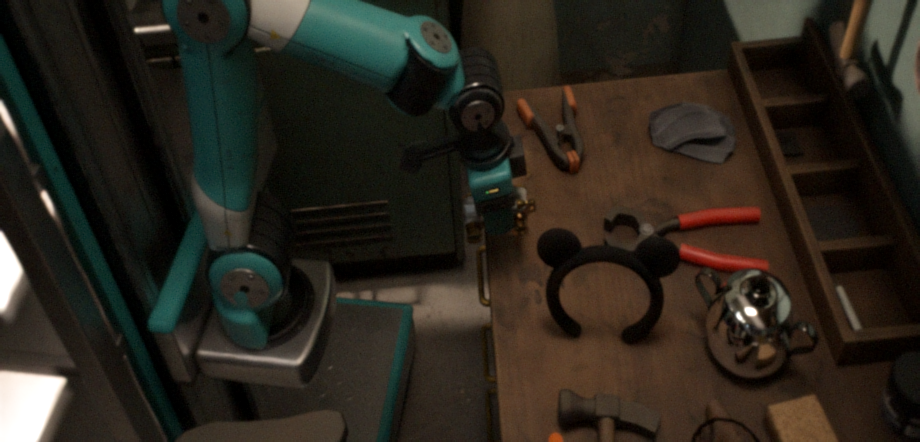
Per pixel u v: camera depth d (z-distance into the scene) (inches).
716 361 42.89
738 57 54.03
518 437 41.06
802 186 48.49
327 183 70.64
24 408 54.70
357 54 36.26
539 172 51.61
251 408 60.21
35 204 37.02
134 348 45.50
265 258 43.59
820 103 51.32
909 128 43.57
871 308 44.21
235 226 41.70
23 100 35.59
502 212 43.75
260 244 43.37
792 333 40.36
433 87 37.49
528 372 43.21
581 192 50.41
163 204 48.04
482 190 41.67
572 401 40.39
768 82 55.16
